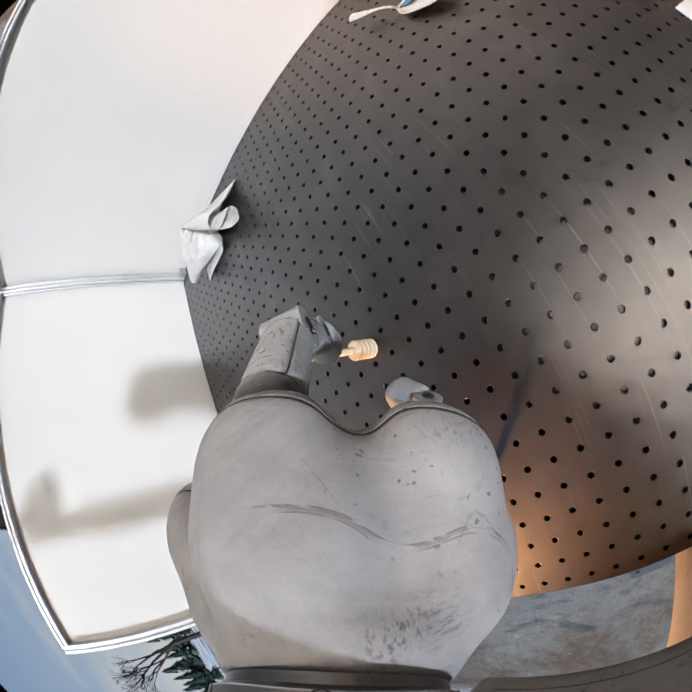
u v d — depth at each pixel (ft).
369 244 1.075
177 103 1.238
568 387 0.675
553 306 0.685
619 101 0.419
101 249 1.838
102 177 1.362
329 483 0.204
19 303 1.487
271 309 1.554
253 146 1.592
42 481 1.195
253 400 0.258
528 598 2.798
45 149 0.899
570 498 0.669
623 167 0.481
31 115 0.638
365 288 1.111
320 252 1.266
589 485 0.631
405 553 0.191
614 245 0.549
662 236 0.452
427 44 0.756
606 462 0.601
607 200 0.537
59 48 0.421
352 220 1.117
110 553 1.288
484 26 0.594
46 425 1.379
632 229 0.507
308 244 1.305
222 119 1.499
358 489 0.211
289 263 1.412
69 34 0.389
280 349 0.366
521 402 0.769
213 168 1.813
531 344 0.737
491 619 0.168
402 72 0.856
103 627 0.935
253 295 1.674
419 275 0.953
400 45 0.830
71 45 0.466
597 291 0.599
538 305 0.713
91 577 1.104
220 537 0.173
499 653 2.991
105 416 1.715
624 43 0.305
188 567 0.238
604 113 0.466
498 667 2.960
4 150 0.648
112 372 1.882
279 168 1.426
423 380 0.985
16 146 0.707
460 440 0.237
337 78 1.074
